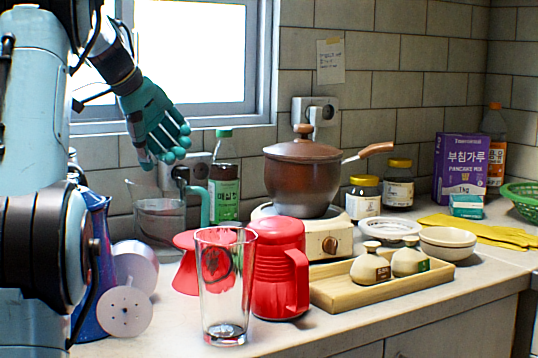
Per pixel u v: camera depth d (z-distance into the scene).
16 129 0.531
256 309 0.968
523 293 1.276
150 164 1.196
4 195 0.511
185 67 1.447
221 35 1.484
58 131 0.553
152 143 1.186
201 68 1.470
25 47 0.553
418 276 1.089
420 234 1.253
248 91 1.543
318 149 1.246
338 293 1.066
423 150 1.846
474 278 1.164
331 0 1.564
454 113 1.897
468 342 1.170
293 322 0.961
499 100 1.919
